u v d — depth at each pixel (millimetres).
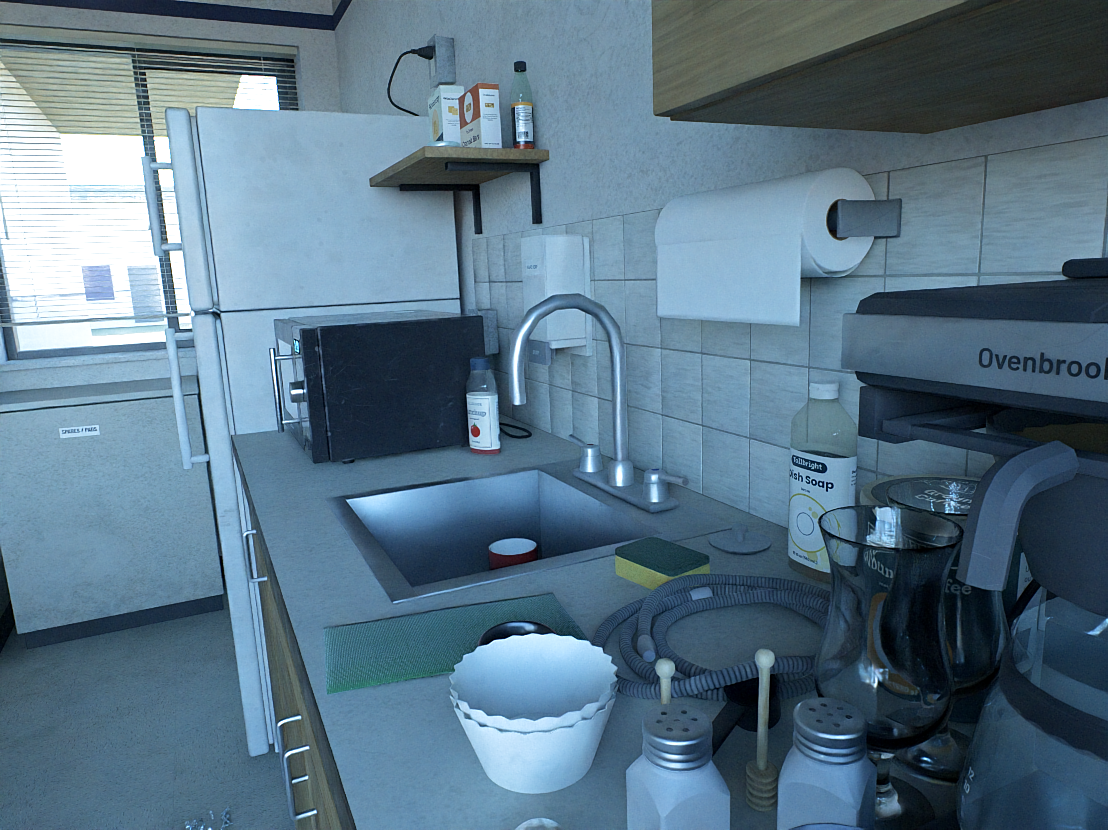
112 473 2737
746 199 844
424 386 1499
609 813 501
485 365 1479
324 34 3189
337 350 1417
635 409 1334
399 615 808
